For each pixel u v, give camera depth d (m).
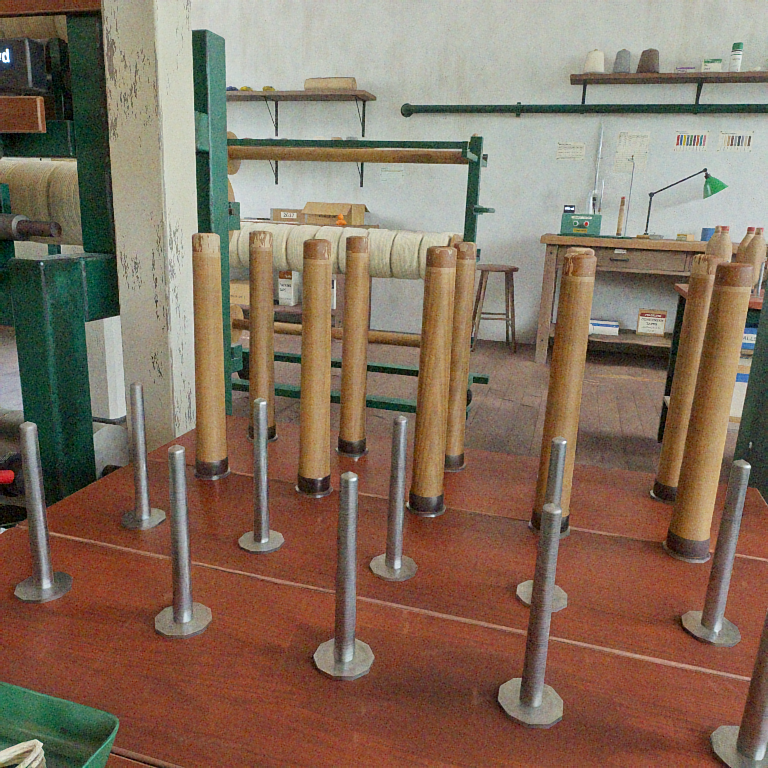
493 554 0.569
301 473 0.668
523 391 3.776
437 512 0.637
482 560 0.559
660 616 0.490
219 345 0.673
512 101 4.810
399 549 0.530
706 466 0.551
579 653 0.445
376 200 5.268
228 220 1.366
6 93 0.998
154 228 0.961
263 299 0.770
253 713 0.381
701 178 4.575
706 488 0.556
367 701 0.394
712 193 4.398
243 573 0.525
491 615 0.483
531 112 4.713
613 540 0.603
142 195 0.954
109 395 2.922
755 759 0.357
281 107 5.315
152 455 0.758
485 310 5.221
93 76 0.977
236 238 2.942
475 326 4.750
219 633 0.450
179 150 0.968
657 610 0.498
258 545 0.561
